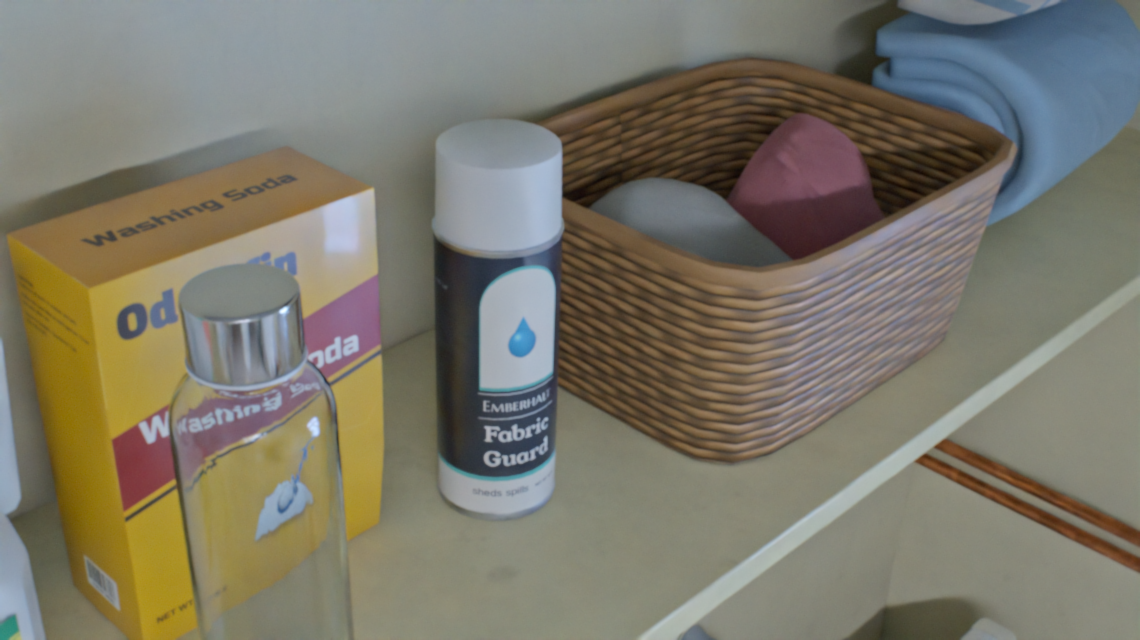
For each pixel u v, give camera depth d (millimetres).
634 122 958
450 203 679
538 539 750
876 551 1668
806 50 1150
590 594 713
